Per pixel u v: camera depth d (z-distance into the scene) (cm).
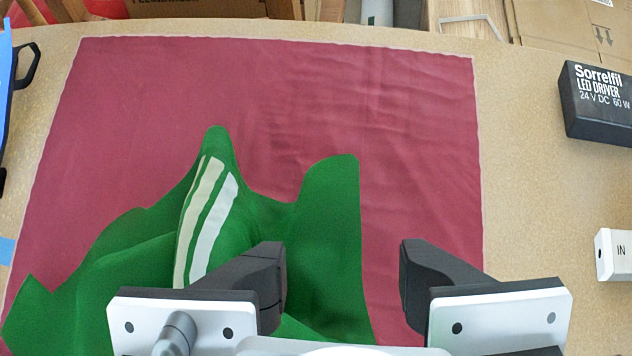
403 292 18.8
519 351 12.7
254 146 47.1
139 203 45.4
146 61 52.3
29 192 46.6
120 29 54.8
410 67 49.9
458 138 46.3
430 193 44.2
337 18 107.6
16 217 45.6
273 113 48.5
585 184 43.6
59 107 50.7
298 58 51.0
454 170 44.9
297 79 50.0
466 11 110.5
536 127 46.4
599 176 43.8
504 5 110.7
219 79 50.6
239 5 82.5
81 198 45.9
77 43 54.7
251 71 50.7
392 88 48.9
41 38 55.8
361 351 10.2
